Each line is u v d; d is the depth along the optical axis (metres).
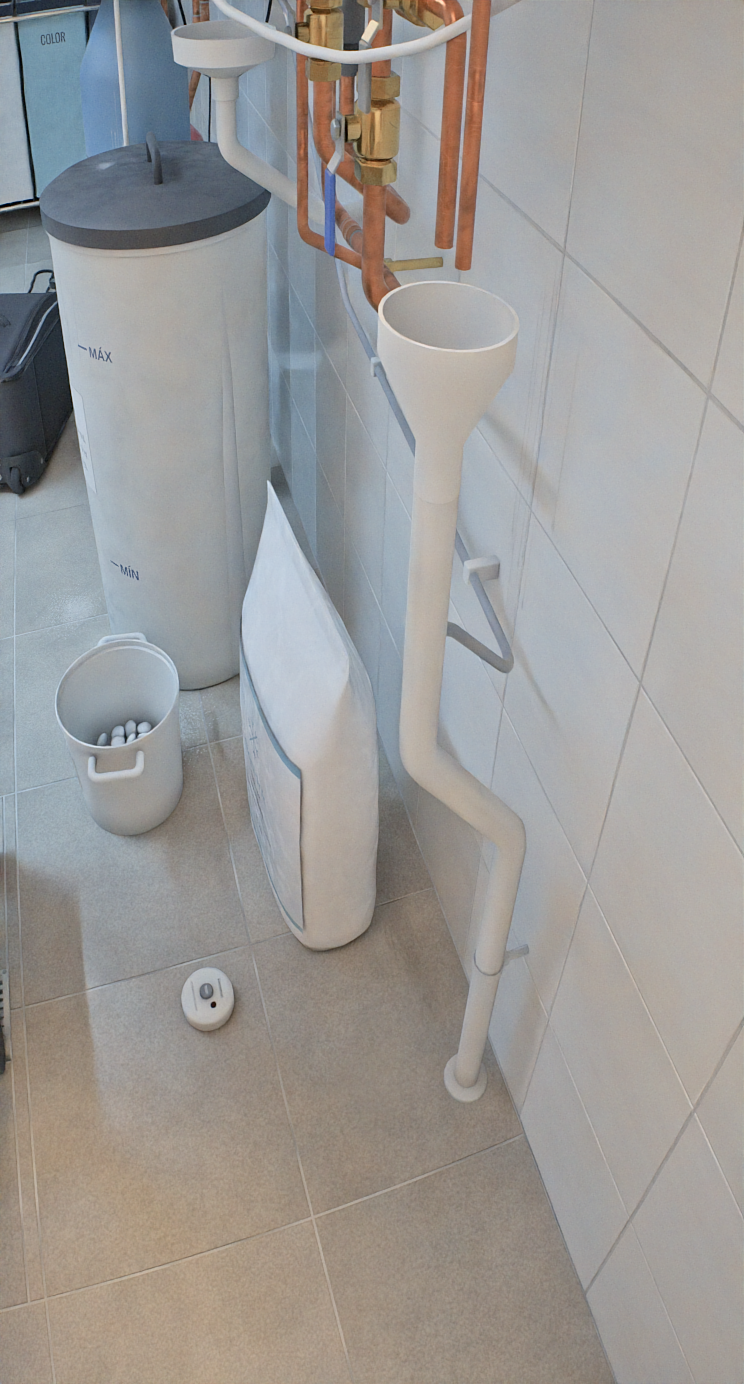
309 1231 0.969
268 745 1.056
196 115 2.570
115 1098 1.054
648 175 0.538
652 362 0.576
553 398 0.720
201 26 0.903
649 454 0.599
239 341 1.217
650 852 0.679
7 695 1.482
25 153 2.764
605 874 0.759
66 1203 0.965
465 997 1.172
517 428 0.795
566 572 0.749
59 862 1.273
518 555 0.838
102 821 1.300
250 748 1.152
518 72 0.673
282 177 1.020
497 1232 0.976
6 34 2.526
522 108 0.679
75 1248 0.933
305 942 1.186
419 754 0.695
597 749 0.742
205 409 1.228
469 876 1.123
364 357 1.225
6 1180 0.974
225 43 0.828
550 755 0.835
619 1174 0.806
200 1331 0.889
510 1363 0.882
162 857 1.291
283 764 1.026
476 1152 1.038
